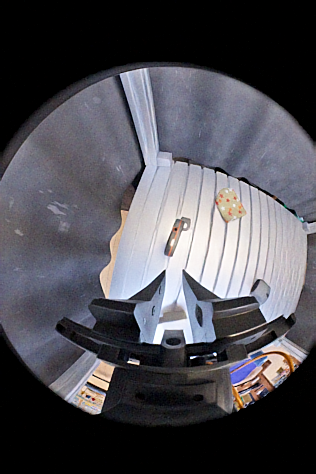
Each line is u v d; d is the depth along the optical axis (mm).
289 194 207
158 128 197
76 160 102
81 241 175
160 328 261
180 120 163
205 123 149
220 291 261
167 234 285
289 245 250
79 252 166
